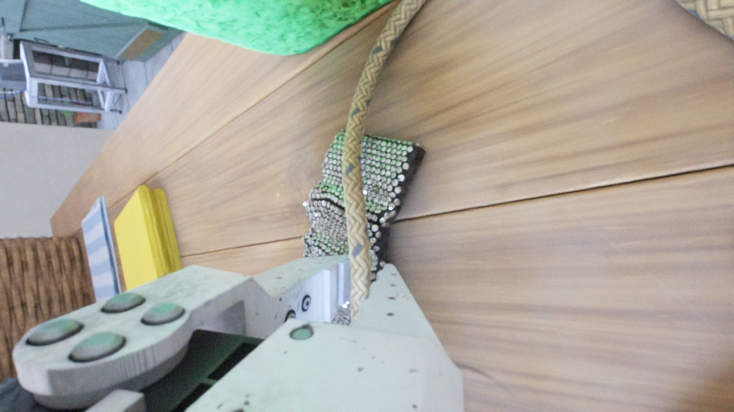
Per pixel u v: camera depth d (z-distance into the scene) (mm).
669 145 89
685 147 87
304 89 183
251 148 225
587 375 107
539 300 114
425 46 133
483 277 127
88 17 2100
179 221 325
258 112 215
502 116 116
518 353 121
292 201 201
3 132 1287
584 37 99
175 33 2364
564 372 112
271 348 55
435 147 134
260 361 51
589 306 105
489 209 123
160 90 320
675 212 89
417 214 144
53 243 681
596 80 98
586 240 103
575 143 103
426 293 144
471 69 122
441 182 134
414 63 137
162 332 52
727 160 82
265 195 220
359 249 112
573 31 100
